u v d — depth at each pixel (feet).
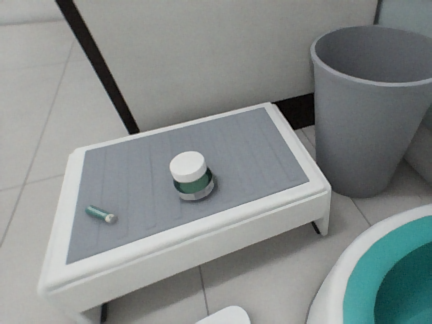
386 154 1.478
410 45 1.568
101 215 1.157
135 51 1.457
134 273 1.132
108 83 1.510
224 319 1.231
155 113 1.721
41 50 3.444
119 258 1.069
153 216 1.188
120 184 1.318
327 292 0.961
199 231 1.154
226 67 1.713
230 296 1.375
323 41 1.533
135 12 1.349
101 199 1.257
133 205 1.233
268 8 1.584
